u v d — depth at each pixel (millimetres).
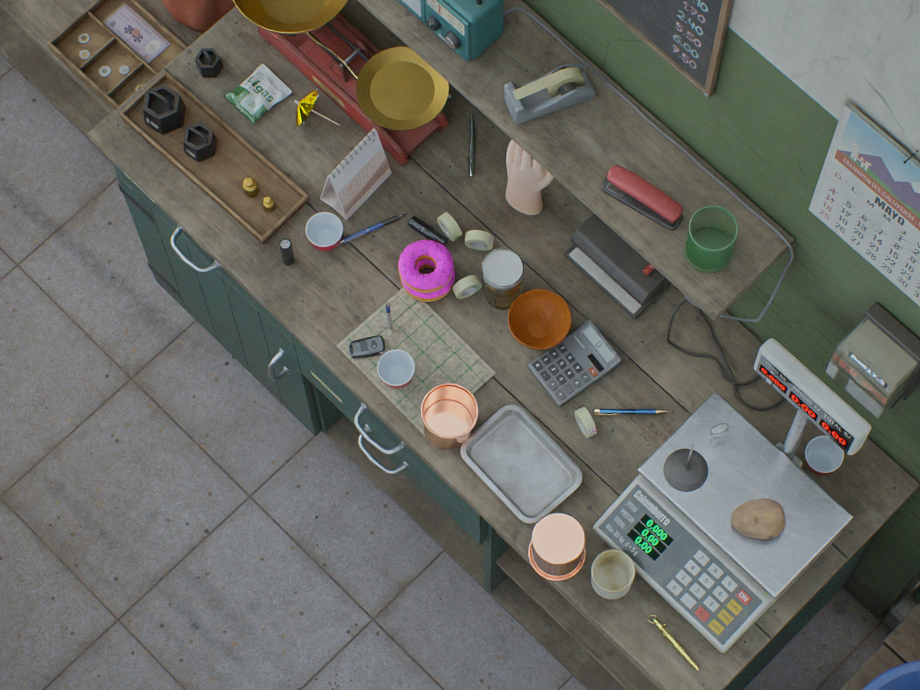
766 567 3975
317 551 5001
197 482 5059
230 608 4957
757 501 3967
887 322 3694
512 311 4230
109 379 5147
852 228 3551
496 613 4948
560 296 4285
